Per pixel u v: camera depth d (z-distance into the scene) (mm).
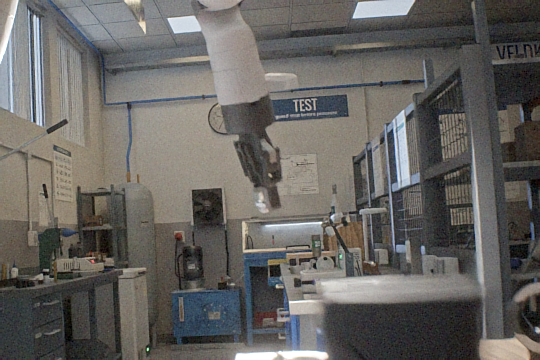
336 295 230
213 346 7487
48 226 6171
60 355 4315
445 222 3118
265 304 8013
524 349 1260
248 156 1144
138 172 8358
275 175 1101
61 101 7002
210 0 1043
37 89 6259
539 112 7685
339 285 2584
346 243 5142
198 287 7777
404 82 7876
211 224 8179
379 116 7972
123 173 8385
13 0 968
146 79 8429
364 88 8006
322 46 7914
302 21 7555
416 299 216
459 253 2560
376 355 221
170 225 8252
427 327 214
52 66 6594
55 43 6736
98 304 6235
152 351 7559
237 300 7530
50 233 4928
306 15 7350
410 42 7762
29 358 3845
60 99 6972
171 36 7912
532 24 7767
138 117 8409
